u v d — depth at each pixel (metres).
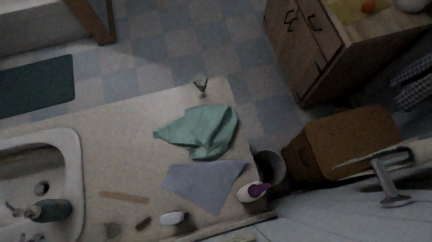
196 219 0.705
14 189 0.871
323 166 1.001
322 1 1.033
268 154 1.428
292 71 1.552
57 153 0.883
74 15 1.790
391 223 0.281
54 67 1.906
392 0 0.989
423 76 1.012
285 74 1.682
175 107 0.839
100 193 0.736
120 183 0.749
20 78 1.877
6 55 1.969
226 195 0.726
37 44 1.947
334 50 1.046
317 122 1.070
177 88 0.866
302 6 1.216
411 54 1.152
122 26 2.048
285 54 1.590
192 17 2.063
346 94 1.630
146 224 0.704
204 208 0.714
